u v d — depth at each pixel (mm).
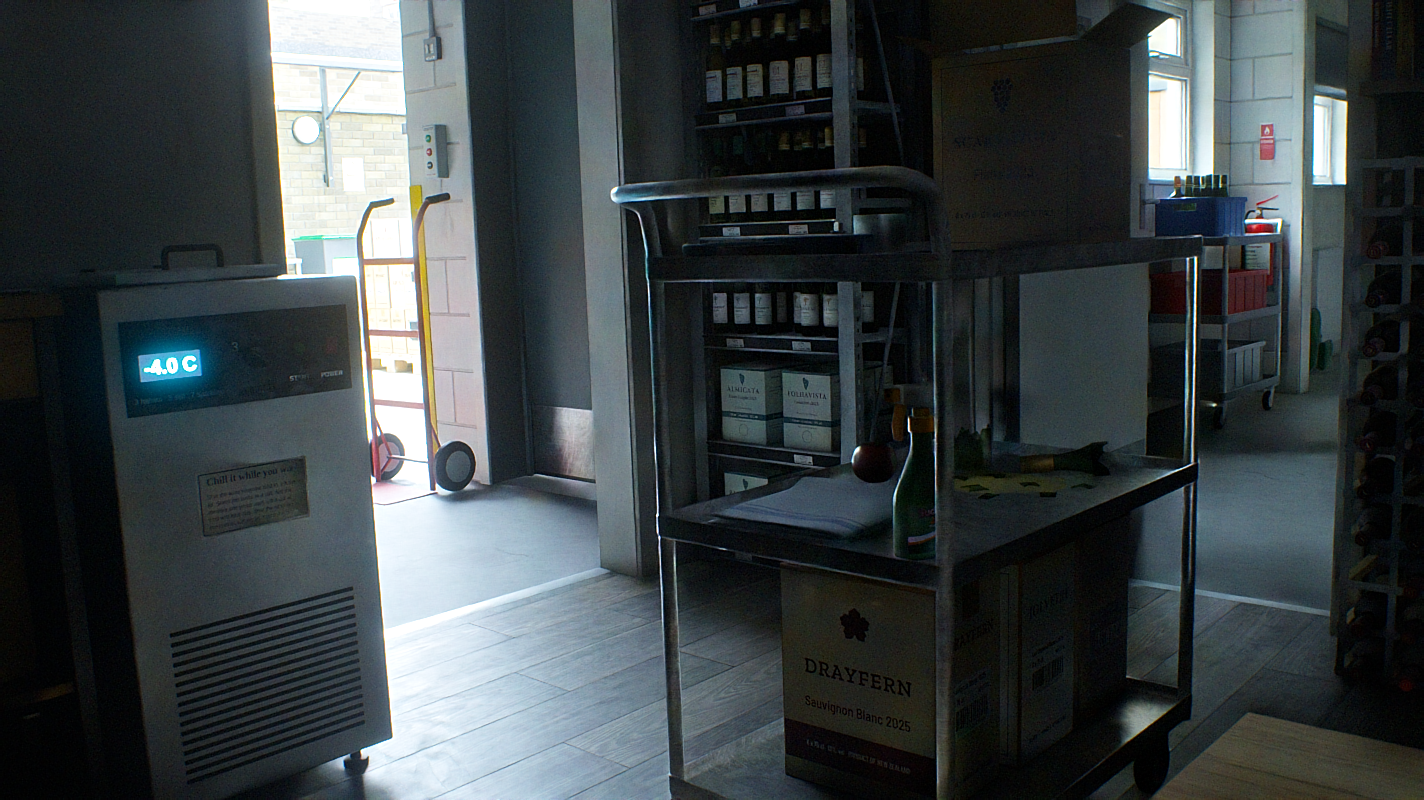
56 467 1902
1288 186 6494
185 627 2006
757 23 3345
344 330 2183
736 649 2911
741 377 3529
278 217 2650
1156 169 6279
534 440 5055
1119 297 3988
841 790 1816
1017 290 3459
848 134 3150
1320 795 884
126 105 2406
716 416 3752
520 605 3317
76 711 1964
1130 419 4122
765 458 3482
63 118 2320
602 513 3615
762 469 3615
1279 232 5980
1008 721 1868
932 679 1687
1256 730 1003
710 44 3467
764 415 3486
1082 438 3838
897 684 1726
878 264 1481
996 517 1792
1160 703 2100
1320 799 878
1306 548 3573
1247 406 6239
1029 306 3505
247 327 2048
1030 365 3533
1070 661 1973
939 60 2040
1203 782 915
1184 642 2075
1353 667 2508
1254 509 4072
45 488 2130
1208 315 5545
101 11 2355
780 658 2839
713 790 1798
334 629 2209
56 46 2299
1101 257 1716
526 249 4937
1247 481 4500
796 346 3352
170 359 1954
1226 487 4416
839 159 3179
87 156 2359
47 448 1893
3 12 2224
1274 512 4019
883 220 1957
